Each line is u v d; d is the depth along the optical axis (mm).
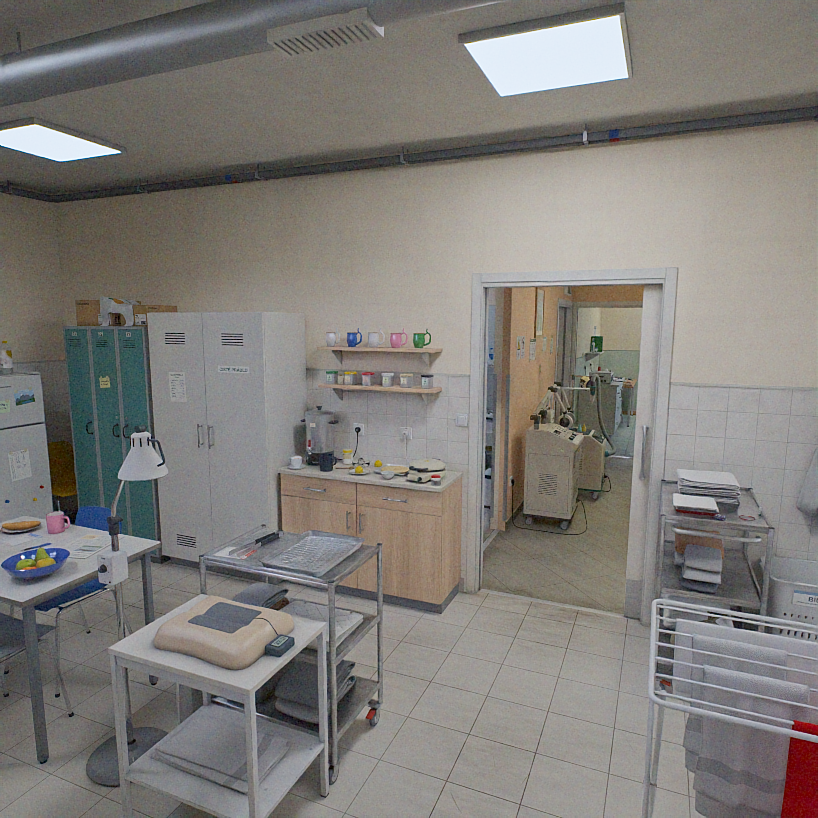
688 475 3201
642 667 3176
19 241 4811
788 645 1643
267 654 1988
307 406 4357
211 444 4120
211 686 1866
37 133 3351
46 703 2854
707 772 1539
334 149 3740
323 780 2282
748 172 3090
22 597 2328
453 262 3775
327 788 2297
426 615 3734
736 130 3085
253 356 3877
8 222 4722
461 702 2875
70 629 3545
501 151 3489
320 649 2199
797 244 3051
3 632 2658
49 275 5063
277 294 4324
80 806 2247
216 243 4472
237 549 2536
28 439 4335
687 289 3277
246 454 4012
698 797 1587
